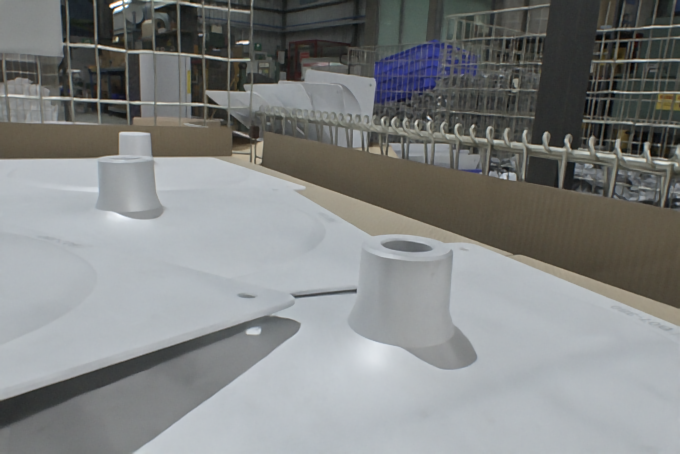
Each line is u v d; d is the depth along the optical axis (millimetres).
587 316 329
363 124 786
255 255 378
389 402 215
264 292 285
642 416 221
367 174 782
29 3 917
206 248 386
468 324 293
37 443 188
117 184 434
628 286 449
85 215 444
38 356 177
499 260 459
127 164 433
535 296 359
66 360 176
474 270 427
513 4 5894
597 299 376
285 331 274
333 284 338
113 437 191
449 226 635
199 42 8594
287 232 443
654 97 4500
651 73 4783
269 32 16295
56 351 182
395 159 723
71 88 987
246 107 1153
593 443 200
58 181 686
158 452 184
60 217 450
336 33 14365
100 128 1016
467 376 236
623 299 388
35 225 429
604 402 229
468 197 607
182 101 5026
